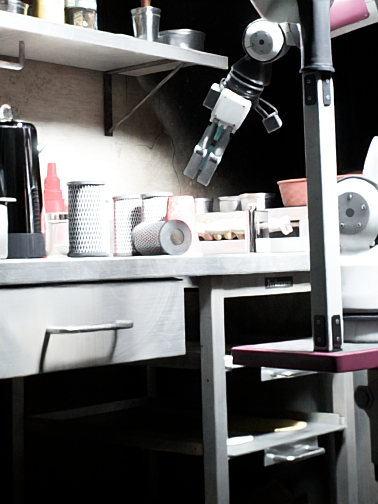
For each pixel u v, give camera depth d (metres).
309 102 1.465
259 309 2.333
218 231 2.224
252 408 2.200
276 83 3.008
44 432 2.100
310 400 2.226
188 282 2.589
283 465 2.263
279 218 2.296
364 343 1.543
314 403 2.218
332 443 2.182
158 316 1.660
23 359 1.446
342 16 1.606
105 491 2.362
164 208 1.997
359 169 2.449
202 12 2.782
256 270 1.849
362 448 2.132
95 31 2.050
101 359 1.558
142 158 2.554
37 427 2.111
